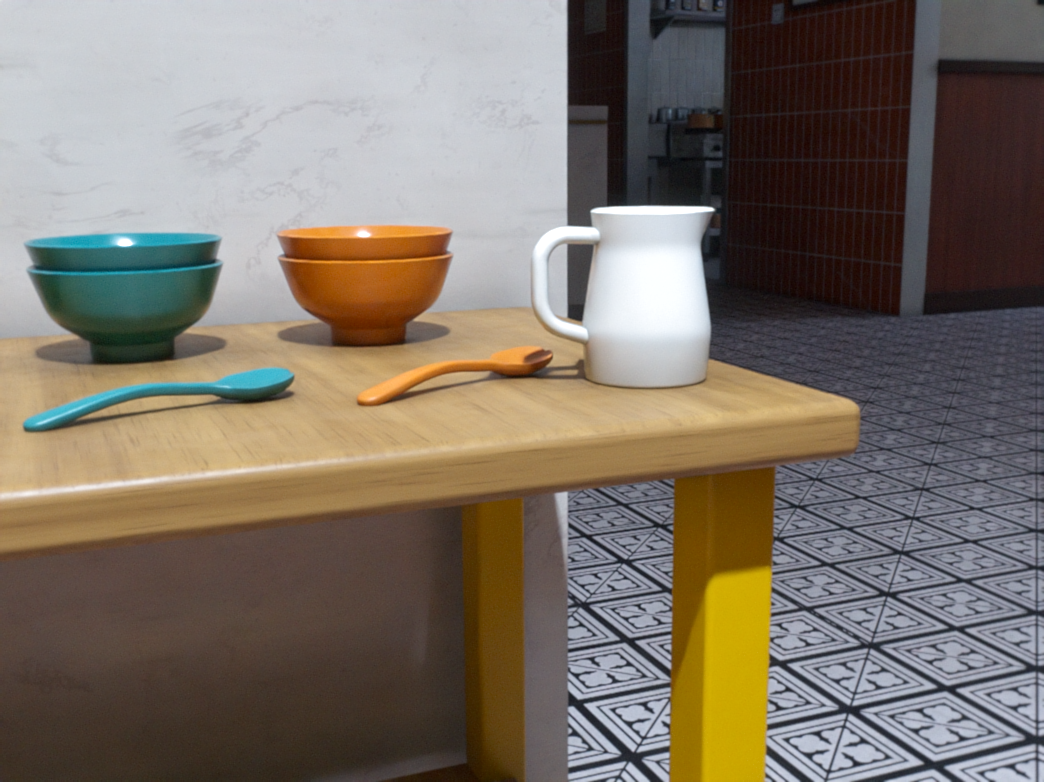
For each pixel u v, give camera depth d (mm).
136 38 846
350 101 911
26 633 892
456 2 928
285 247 765
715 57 8190
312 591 970
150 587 920
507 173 969
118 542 471
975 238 5093
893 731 1445
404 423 554
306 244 746
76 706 915
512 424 550
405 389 606
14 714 899
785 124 5644
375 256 742
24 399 618
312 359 730
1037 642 1701
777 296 5747
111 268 686
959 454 2749
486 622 956
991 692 1546
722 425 567
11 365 719
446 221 957
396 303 758
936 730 1447
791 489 2479
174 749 951
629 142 7092
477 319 898
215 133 878
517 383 648
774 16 5632
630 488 2498
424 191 945
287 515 494
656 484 2526
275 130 894
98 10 834
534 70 961
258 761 979
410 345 780
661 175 8197
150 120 860
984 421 3078
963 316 5002
